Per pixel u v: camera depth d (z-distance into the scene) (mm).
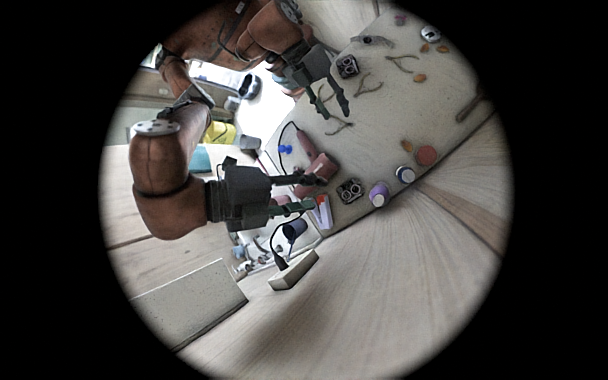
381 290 91
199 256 711
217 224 937
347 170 424
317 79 243
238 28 274
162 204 94
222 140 1958
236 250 843
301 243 584
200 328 155
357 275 140
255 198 178
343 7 339
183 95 234
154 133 69
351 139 398
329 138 437
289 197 567
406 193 295
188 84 254
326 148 449
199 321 163
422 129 278
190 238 731
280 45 174
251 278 635
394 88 291
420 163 283
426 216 139
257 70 1583
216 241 857
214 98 1637
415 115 280
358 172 405
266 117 1611
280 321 126
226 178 165
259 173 194
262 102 1613
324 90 409
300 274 251
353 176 416
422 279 69
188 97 238
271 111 1549
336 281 157
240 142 1632
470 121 193
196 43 247
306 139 445
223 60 382
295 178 235
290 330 101
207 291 214
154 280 428
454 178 146
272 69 619
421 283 67
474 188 90
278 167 582
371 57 296
